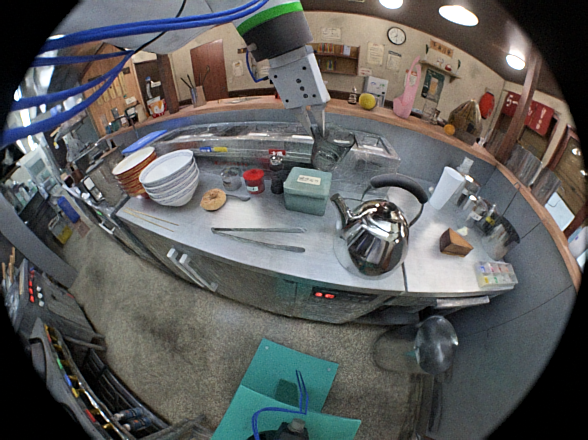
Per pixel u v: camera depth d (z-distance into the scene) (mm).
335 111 566
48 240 719
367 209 323
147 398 404
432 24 720
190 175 456
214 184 606
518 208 293
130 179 426
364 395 553
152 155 481
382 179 263
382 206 319
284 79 222
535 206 189
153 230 442
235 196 534
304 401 559
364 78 1902
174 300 968
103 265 1055
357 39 1473
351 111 548
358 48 1537
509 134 299
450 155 527
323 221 472
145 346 675
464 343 403
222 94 2560
